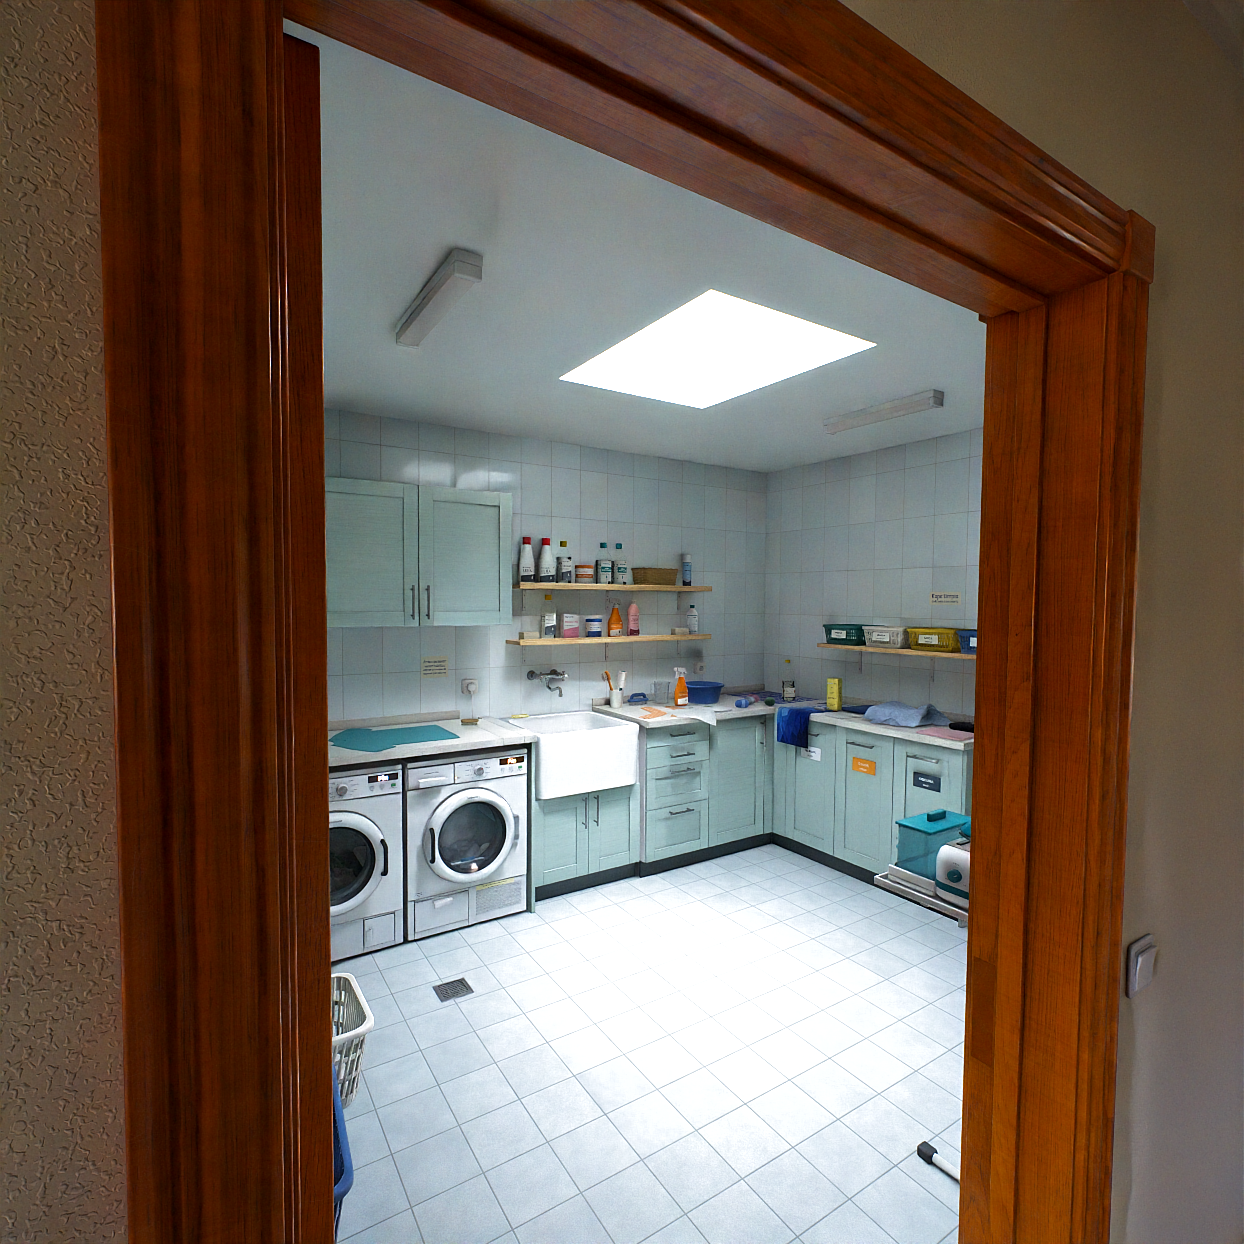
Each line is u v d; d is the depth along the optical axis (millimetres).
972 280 865
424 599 3340
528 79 535
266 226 350
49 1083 326
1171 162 974
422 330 2210
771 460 4557
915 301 2121
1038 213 757
